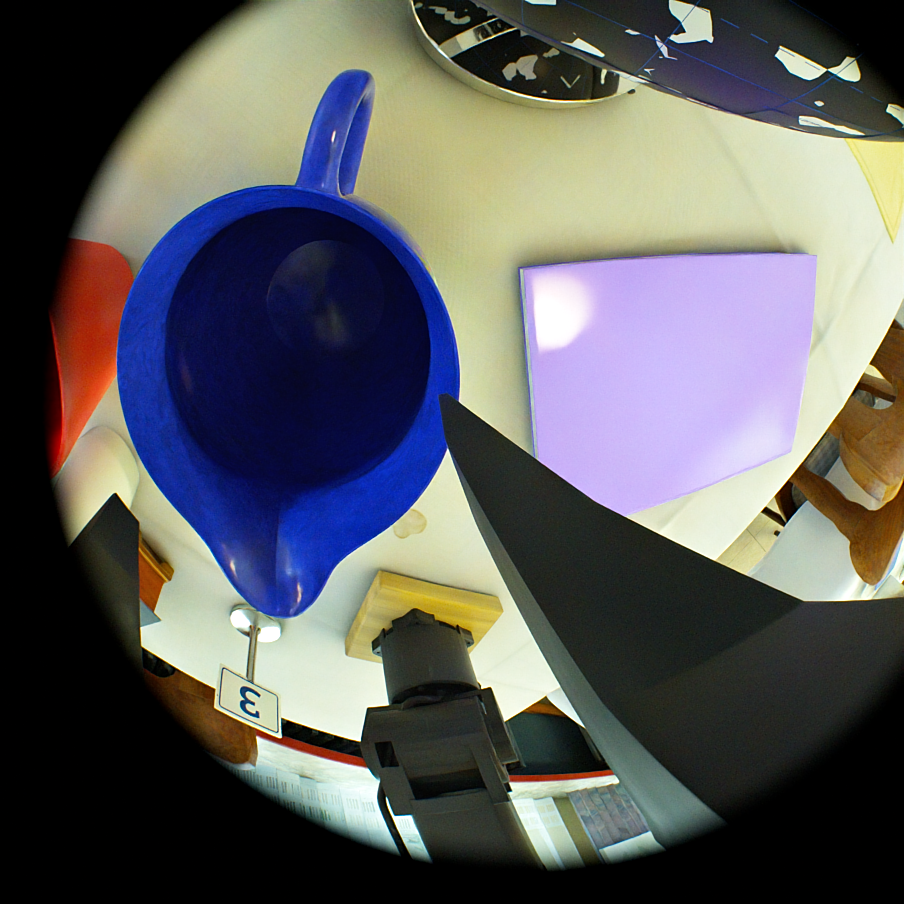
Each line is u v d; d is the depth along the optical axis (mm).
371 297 200
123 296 136
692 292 243
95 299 106
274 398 176
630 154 211
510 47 157
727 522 355
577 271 218
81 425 104
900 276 330
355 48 150
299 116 156
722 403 282
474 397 239
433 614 268
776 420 310
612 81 175
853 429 438
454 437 59
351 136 135
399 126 175
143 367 85
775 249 262
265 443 152
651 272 230
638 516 312
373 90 110
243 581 103
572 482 267
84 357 98
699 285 243
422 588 266
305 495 129
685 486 301
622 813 1019
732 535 366
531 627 51
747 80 53
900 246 315
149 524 201
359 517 115
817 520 758
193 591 227
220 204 74
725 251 251
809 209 259
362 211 83
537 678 370
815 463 847
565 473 263
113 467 156
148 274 73
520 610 57
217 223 84
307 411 182
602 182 213
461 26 146
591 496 276
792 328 280
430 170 188
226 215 82
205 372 139
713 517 344
